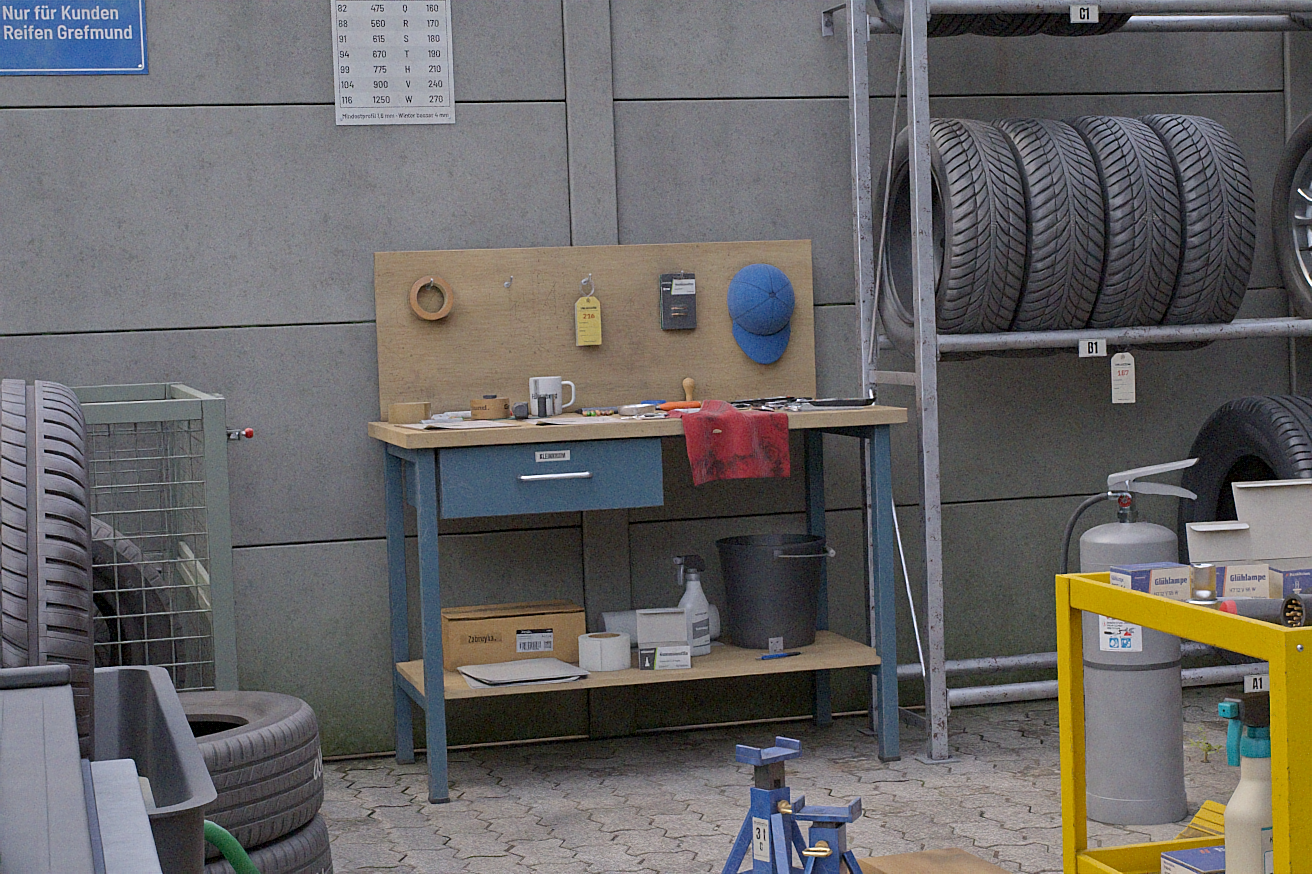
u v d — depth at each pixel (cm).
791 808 381.3
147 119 564.9
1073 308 556.6
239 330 573.0
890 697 557.3
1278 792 219.1
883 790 526.1
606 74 592.6
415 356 576.7
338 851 486.3
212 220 570.1
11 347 558.9
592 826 500.6
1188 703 620.9
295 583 579.5
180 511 559.1
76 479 230.3
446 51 583.0
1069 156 555.6
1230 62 640.7
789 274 601.4
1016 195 547.1
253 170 572.1
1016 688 559.7
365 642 584.8
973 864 419.4
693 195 602.0
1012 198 546.8
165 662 450.4
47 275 560.4
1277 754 218.9
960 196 543.5
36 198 558.9
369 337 581.5
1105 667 484.6
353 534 582.7
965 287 545.7
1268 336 573.7
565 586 597.7
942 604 553.3
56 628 221.8
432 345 577.7
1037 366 629.6
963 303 547.8
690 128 601.0
